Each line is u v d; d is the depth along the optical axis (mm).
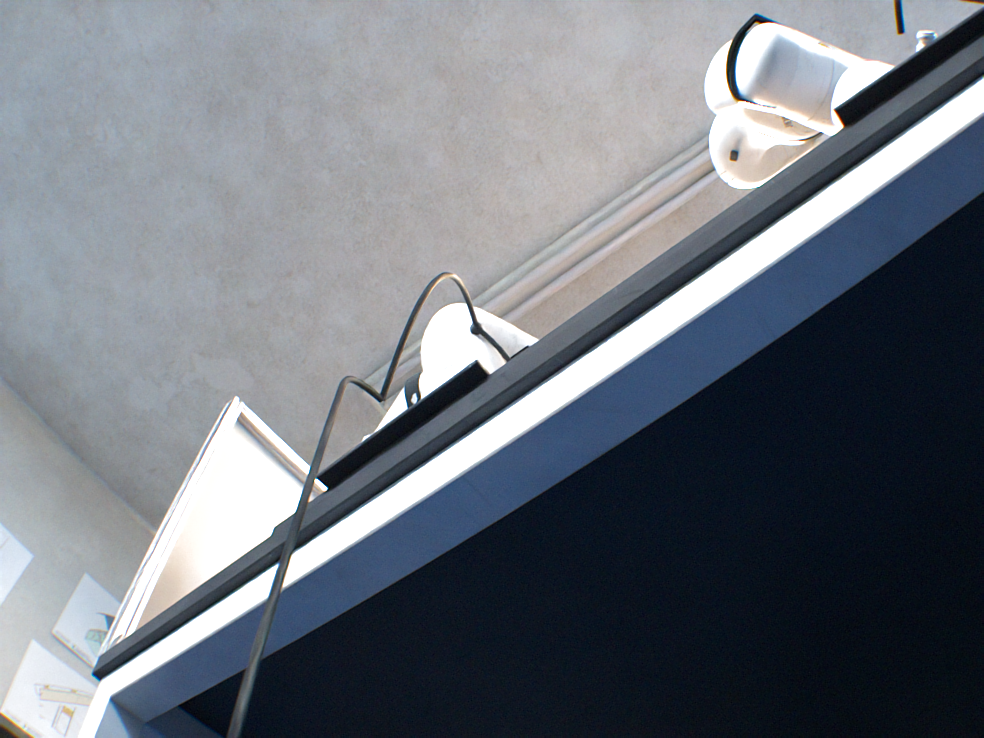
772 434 558
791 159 1032
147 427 2422
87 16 1784
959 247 486
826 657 684
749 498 585
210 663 609
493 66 1915
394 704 700
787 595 639
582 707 704
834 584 635
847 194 441
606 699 699
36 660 1876
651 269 525
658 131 1998
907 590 645
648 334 483
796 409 548
